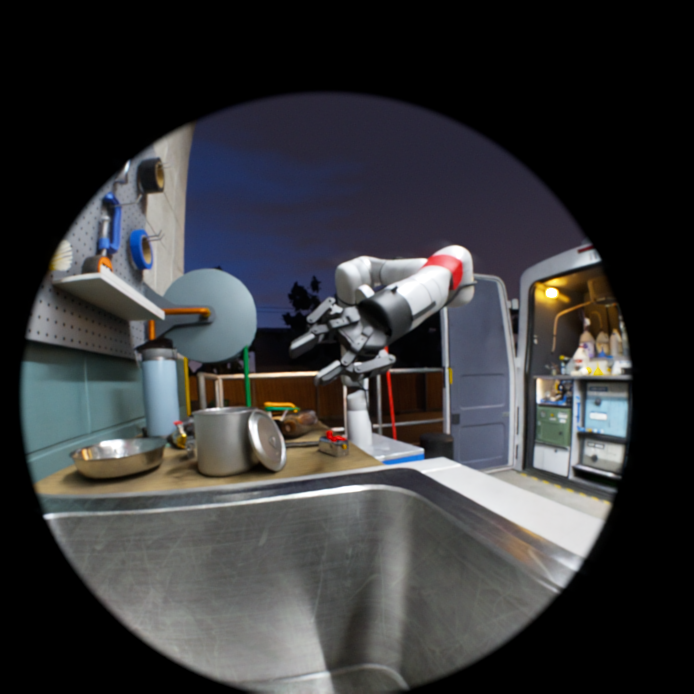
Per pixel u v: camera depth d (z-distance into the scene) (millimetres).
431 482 271
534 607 120
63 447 423
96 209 459
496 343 2443
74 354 470
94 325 508
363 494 276
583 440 2089
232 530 245
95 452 417
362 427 1028
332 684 248
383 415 10817
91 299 467
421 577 236
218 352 914
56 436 404
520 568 137
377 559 274
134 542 223
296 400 10014
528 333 2419
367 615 276
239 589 246
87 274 372
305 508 262
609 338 2384
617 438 1756
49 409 389
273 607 253
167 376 624
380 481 286
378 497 275
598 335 2498
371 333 346
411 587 249
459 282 428
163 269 1007
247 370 1016
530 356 2466
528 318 2396
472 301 2376
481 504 216
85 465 331
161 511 231
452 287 432
